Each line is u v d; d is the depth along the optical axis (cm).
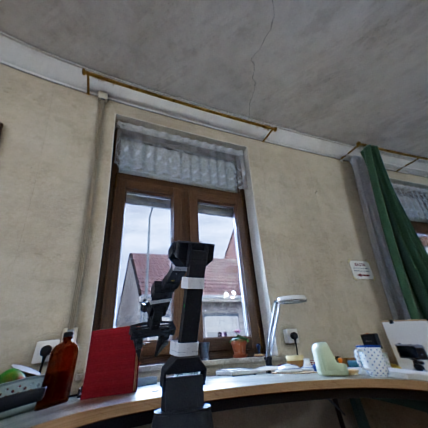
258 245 214.4
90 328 147.6
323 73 219.6
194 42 191.8
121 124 214.6
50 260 153.5
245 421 158.3
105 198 179.5
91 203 172.2
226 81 218.1
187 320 67.1
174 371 65.3
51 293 147.6
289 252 219.4
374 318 223.9
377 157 270.2
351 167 298.5
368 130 278.9
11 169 166.1
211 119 241.4
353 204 274.2
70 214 167.3
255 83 221.5
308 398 103.3
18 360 133.9
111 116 207.8
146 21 180.4
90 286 155.3
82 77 204.7
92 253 162.7
